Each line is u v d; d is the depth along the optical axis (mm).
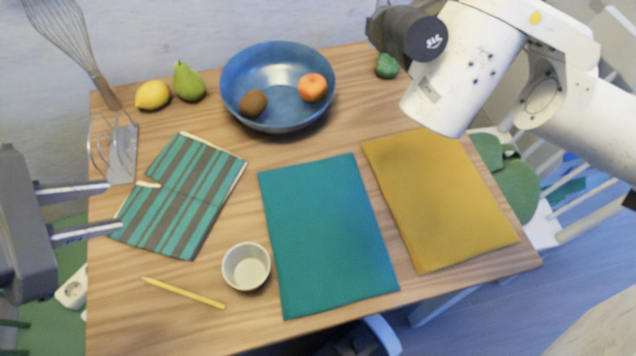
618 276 1451
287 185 773
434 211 749
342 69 944
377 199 766
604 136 334
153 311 658
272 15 900
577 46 300
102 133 785
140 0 791
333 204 756
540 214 1072
